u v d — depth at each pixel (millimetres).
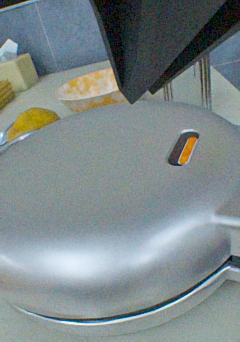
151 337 163
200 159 154
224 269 145
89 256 122
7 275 133
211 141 168
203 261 126
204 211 129
